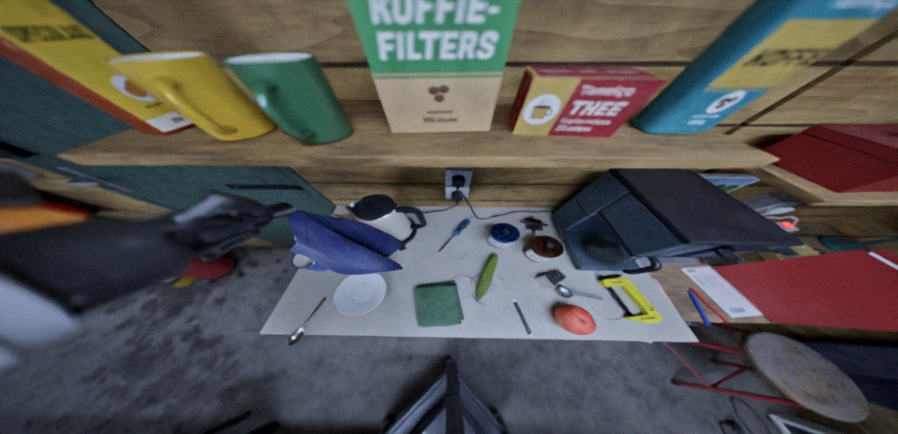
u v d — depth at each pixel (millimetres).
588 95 190
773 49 156
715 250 317
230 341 1101
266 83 150
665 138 232
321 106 190
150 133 248
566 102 199
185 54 194
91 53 185
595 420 880
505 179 571
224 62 148
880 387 705
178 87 173
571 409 905
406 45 163
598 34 257
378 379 983
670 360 1031
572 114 210
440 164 215
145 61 154
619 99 191
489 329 455
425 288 501
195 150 216
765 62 164
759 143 428
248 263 1449
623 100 192
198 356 1053
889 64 284
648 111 236
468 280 540
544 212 724
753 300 600
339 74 308
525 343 1088
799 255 687
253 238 1335
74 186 719
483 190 631
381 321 468
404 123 234
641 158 202
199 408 913
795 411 897
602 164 211
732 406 910
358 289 518
